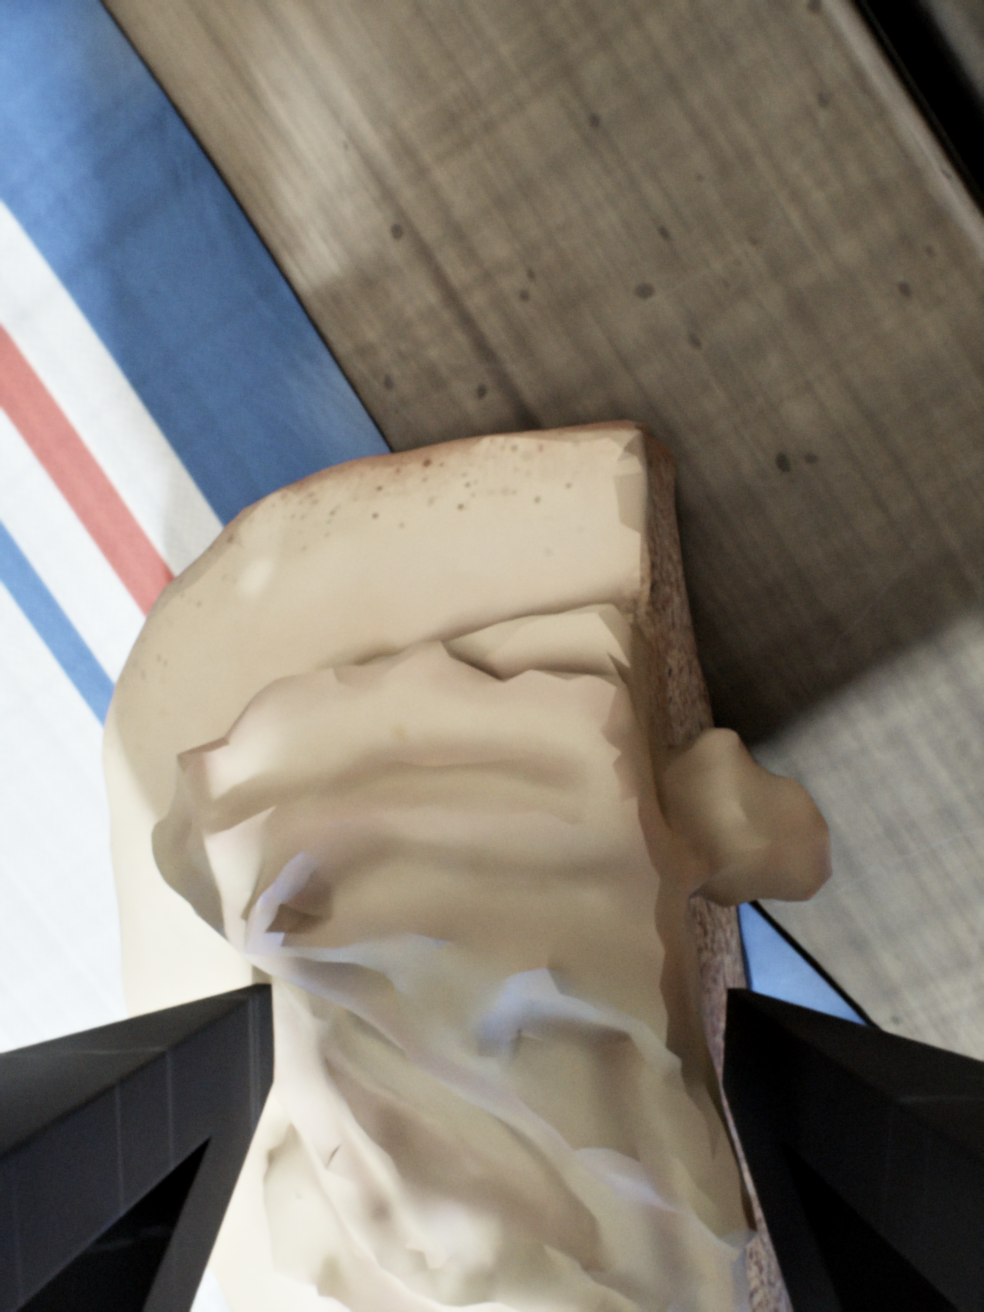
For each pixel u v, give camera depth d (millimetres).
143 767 124
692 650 131
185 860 107
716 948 130
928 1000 146
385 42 130
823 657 137
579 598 110
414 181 133
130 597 153
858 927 145
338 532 112
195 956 129
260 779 102
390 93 131
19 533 154
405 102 131
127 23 135
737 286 128
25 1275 72
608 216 129
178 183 137
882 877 143
